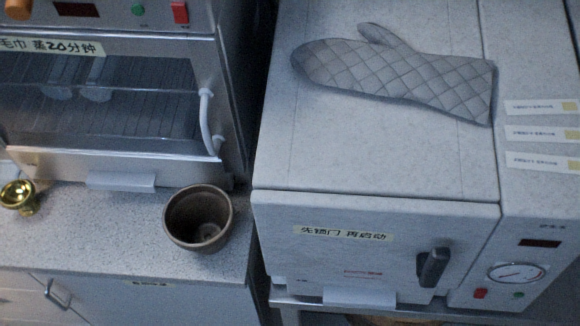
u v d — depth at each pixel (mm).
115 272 950
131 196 1029
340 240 773
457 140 735
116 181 969
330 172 715
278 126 757
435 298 1007
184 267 951
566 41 820
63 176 1013
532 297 903
